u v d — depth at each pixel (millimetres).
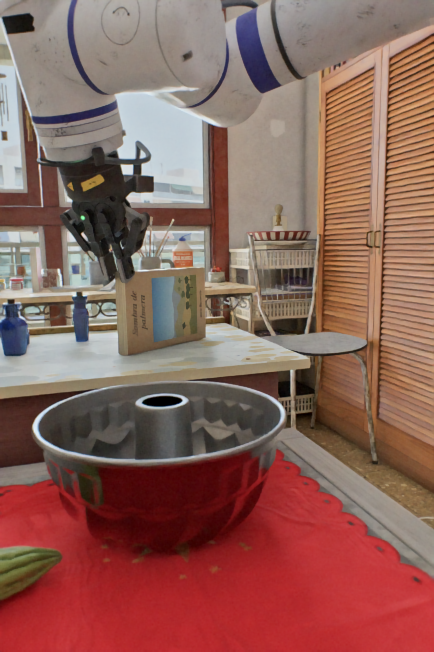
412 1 493
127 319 722
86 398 518
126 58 482
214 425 547
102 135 576
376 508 476
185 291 812
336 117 2175
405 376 1853
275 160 2573
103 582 375
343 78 2090
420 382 1778
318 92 2453
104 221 646
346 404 2221
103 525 387
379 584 368
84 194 614
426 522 1564
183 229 2500
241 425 526
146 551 412
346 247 2156
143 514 369
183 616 339
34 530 445
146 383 557
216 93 574
